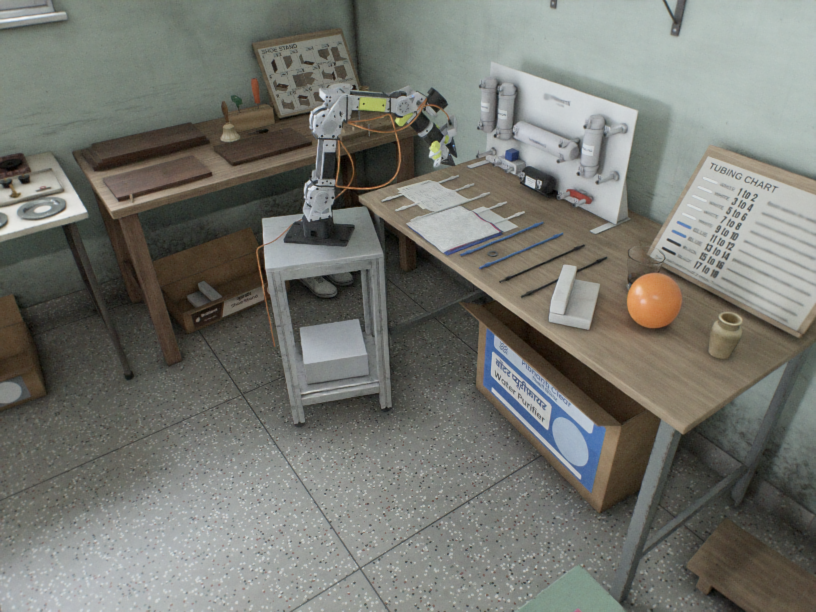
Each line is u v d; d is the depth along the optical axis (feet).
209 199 10.107
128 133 8.941
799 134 5.098
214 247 10.025
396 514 6.673
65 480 7.119
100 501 6.881
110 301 9.912
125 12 8.213
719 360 4.760
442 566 6.185
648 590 5.947
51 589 6.074
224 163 8.133
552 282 5.607
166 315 8.249
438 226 6.399
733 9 5.184
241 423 7.767
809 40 4.802
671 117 5.999
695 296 5.424
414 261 10.384
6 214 6.972
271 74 9.294
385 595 5.959
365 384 7.624
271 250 6.625
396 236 11.352
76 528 6.613
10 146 8.194
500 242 6.214
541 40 6.993
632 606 5.826
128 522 6.660
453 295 9.857
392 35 9.329
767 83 5.165
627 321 5.164
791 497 6.358
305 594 5.982
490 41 7.666
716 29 5.357
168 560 6.296
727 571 5.787
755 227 5.243
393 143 10.374
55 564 6.285
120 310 9.714
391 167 10.702
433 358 8.669
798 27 4.833
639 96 6.210
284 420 7.793
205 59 9.057
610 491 6.470
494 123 7.281
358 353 7.524
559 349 7.652
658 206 6.473
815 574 6.041
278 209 10.920
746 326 5.081
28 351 8.199
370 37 9.839
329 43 9.737
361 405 7.973
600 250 6.057
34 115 8.181
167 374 8.514
